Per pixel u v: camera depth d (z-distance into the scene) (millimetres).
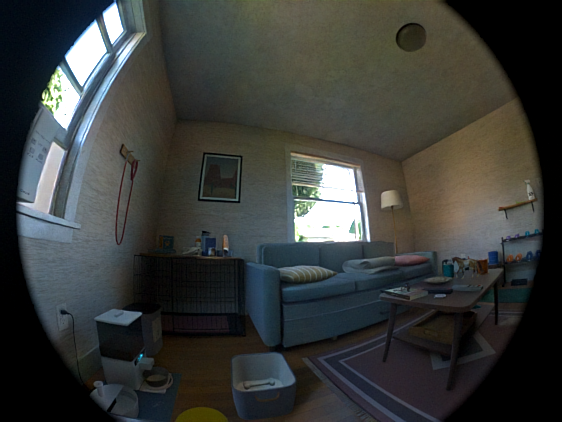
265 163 2405
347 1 859
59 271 441
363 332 1276
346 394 597
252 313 1470
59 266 445
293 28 1141
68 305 457
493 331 630
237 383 707
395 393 521
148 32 795
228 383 713
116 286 926
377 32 1077
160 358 828
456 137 2192
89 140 603
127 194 1119
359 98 1913
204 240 1775
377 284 1395
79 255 592
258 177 2332
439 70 1268
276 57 1436
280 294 1156
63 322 394
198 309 1765
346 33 1145
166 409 440
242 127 2419
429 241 2729
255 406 491
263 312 1101
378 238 2749
